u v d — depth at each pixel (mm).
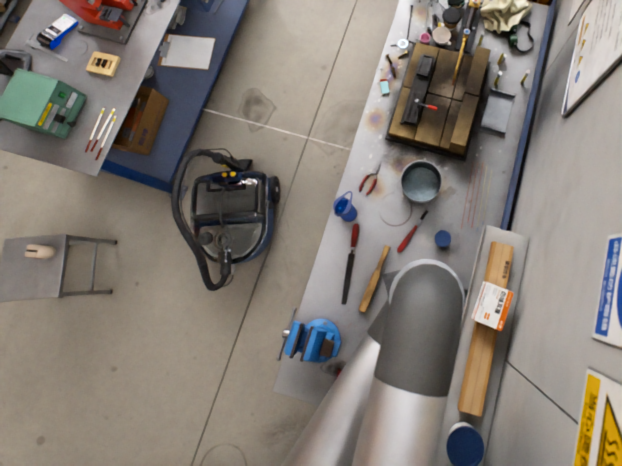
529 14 2377
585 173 1222
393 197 2110
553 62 2089
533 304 1377
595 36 1453
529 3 2375
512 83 2270
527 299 1458
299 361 1918
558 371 1039
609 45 1281
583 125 1358
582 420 849
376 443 866
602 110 1221
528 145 2156
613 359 802
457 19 2252
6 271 2386
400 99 2170
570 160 1395
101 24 2296
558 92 1817
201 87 2965
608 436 743
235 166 2735
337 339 1925
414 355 897
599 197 1074
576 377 934
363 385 1099
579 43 1644
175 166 2822
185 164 2118
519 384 1303
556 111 1762
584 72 1469
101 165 2140
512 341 1503
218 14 3110
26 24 2333
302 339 1847
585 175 1217
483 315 1466
